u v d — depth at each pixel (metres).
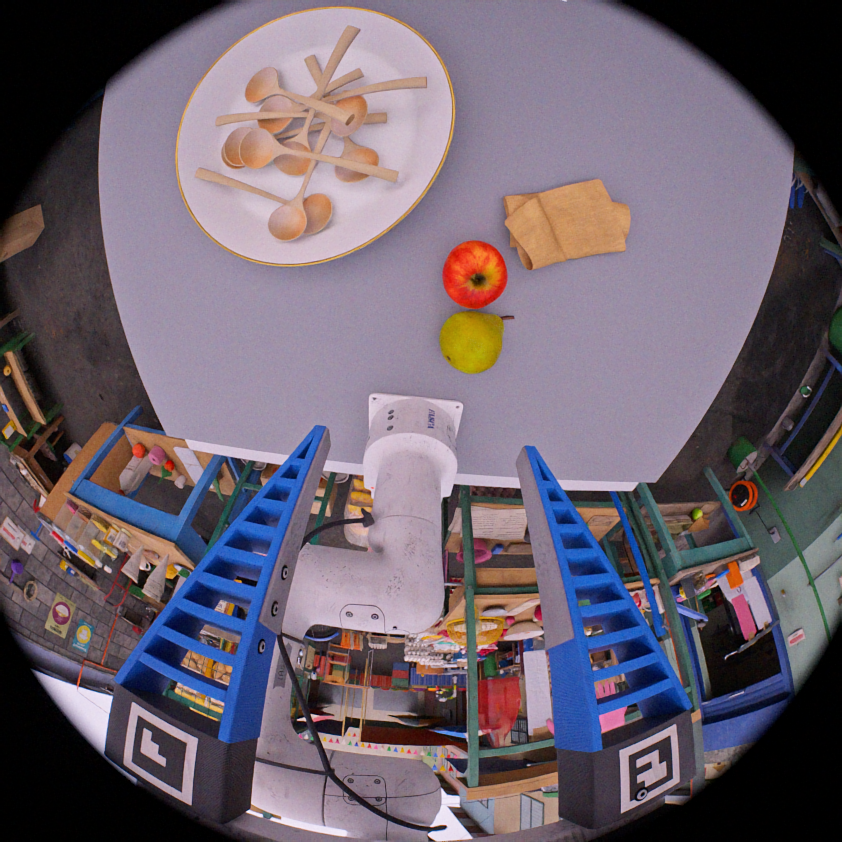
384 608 0.231
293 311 0.341
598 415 0.428
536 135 0.206
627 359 0.364
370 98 0.181
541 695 0.634
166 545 0.832
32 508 1.187
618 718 0.508
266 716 0.140
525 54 0.141
